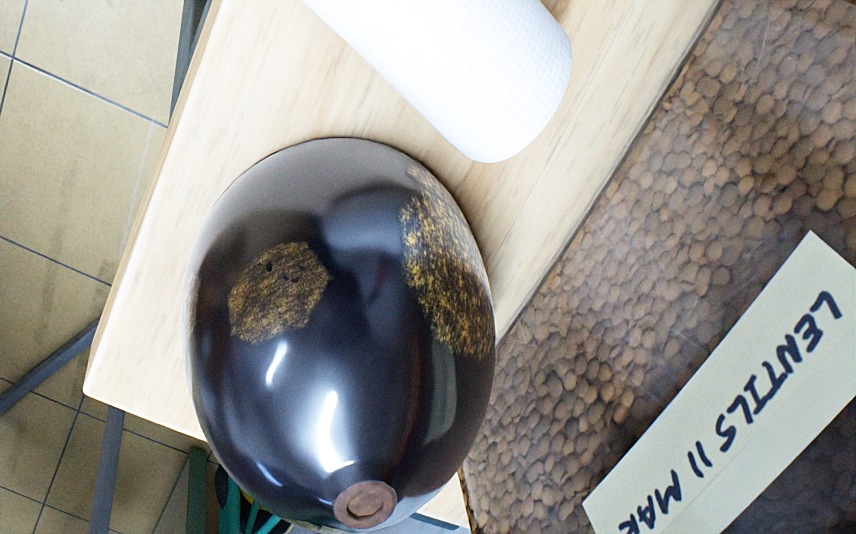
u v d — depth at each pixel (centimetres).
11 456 159.5
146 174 127.2
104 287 137.6
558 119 21.6
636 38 20.3
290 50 21.6
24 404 152.2
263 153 23.0
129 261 25.2
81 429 153.6
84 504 163.8
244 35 21.6
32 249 135.7
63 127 125.1
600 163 22.1
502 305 24.5
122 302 25.8
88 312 140.3
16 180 130.1
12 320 143.1
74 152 126.8
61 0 116.3
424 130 22.2
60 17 117.4
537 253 23.6
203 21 36.6
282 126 22.6
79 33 118.2
